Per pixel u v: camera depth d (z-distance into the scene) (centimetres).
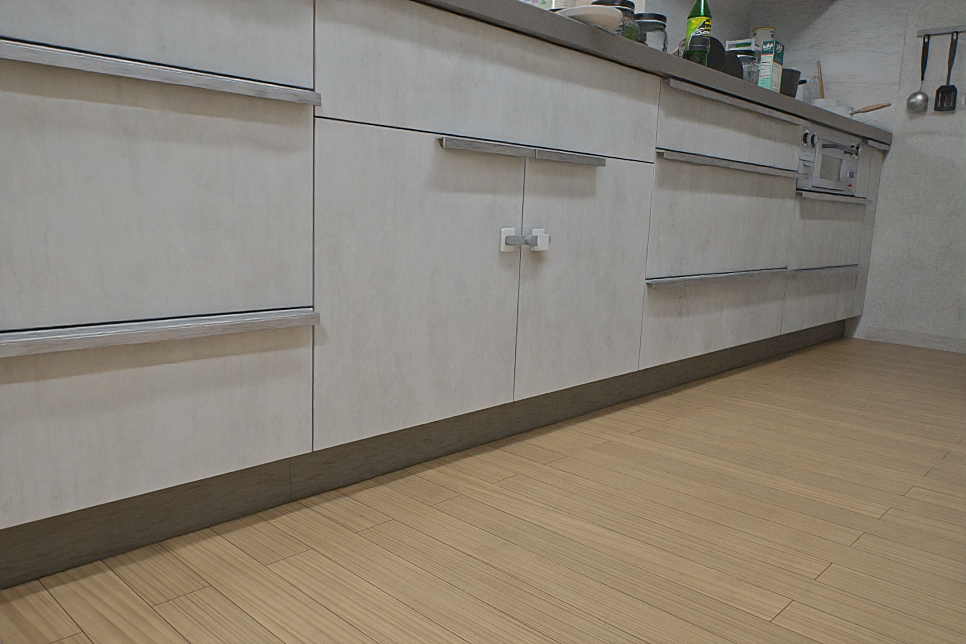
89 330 87.3
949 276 290.1
